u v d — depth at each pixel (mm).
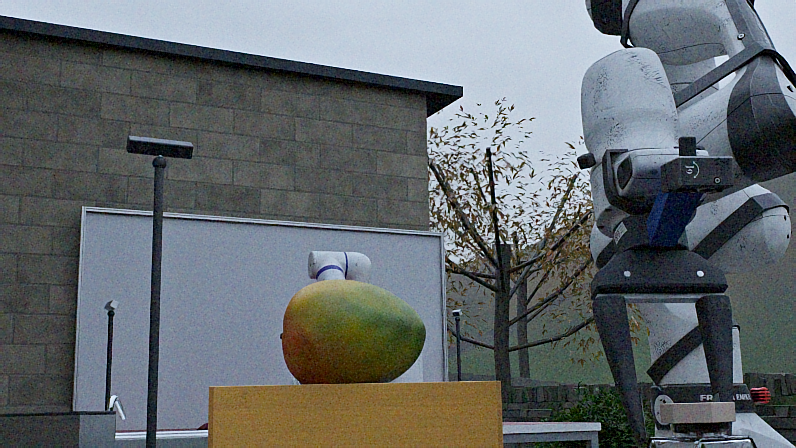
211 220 4585
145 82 4621
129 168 4510
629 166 774
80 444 1879
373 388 926
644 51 880
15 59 4364
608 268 788
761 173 859
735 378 1154
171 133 4633
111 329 3571
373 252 4940
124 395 4260
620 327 769
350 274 3971
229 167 4736
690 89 911
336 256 3957
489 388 926
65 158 4385
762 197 1146
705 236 1164
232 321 4541
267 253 4681
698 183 690
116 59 4577
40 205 4297
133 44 4566
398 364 953
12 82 4339
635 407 741
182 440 2004
